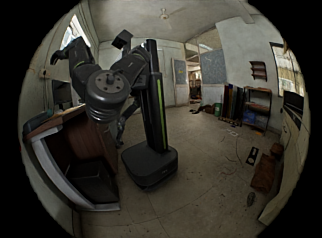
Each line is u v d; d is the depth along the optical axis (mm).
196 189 609
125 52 361
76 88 131
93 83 115
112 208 408
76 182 326
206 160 919
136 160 696
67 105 722
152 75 533
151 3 731
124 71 194
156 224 349
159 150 727
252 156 740
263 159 574
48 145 238
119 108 165
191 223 330
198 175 749
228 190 501
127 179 758
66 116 201
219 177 663
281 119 746
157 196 589
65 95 524
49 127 143
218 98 2627
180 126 1904
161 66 3147
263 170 440
